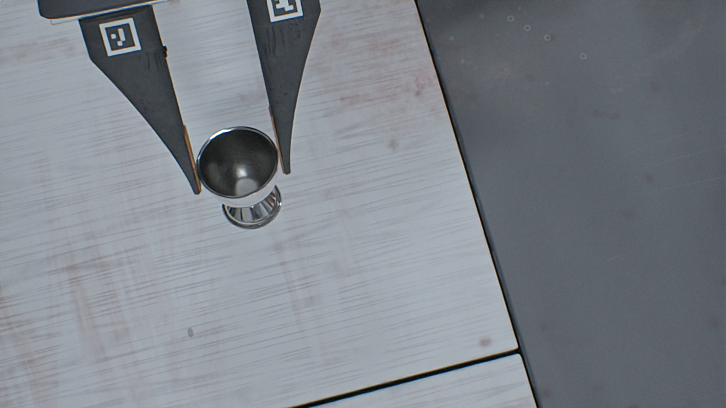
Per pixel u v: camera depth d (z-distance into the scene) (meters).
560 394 0.823
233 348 0.826
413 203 0.865
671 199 0.873
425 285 0.846
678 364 0.833
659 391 0.826
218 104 0.886
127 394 0.814
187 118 0.881
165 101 0.566
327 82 0.894
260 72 0.895
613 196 0.872
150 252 0.847
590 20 0.918
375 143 0.880
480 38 0.910
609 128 0.889
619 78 0.903
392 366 0.826
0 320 0.828
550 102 0.895
